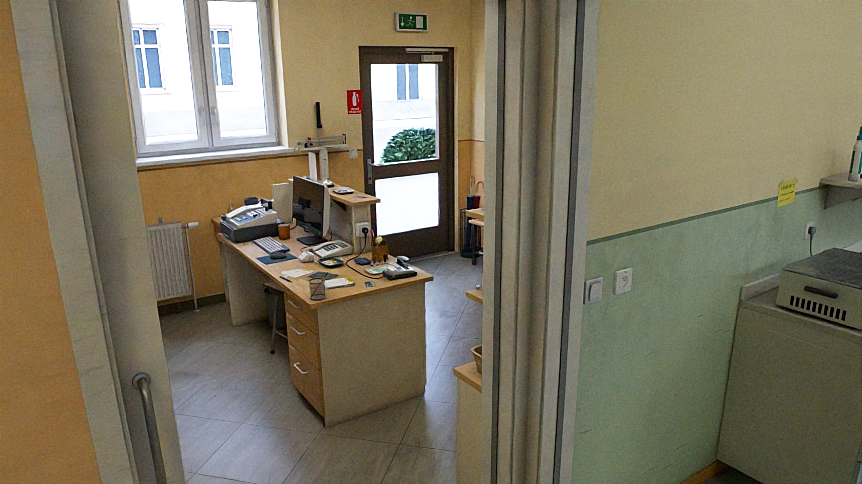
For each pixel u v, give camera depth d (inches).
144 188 178.29
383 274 133.17
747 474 103.71
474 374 89.51
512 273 68.92
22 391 43.13
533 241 68.64
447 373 150.44
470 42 231.75
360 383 129.75
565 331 71.35
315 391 127.00
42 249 41.91
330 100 205.19
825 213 112.14
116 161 45.11
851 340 85.95
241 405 136.70
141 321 48.79
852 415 87.37
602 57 68.94
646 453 94.42
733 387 103.47
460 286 211.65
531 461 75.82
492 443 77.79
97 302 44.34
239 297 178.93
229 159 190.59
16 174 40.01
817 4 93.85
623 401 87.27
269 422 129.86
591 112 65.71
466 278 219.77
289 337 135.54
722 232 92.23
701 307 93.68
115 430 47.13
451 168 243.64
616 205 76.25
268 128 202.16
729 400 104.52
